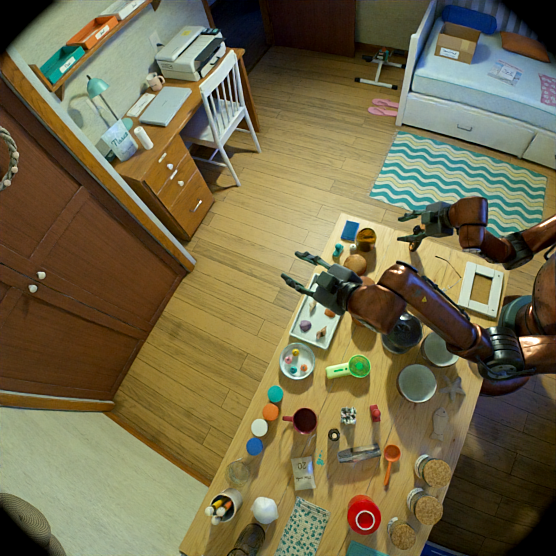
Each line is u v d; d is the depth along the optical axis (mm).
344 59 2910
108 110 1828
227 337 2017
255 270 2171
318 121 2621
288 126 2651
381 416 1032
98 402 1811
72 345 1529
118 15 1428
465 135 2247
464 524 1419
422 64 2025
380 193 2246
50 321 1362
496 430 1567
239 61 2070
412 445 981
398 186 2245
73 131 1126
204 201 2293
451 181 2194
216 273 2210
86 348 1626
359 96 2670
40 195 1124
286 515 959
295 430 1058
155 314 2083
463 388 1020
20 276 1153
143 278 1859
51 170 1127
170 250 1939
